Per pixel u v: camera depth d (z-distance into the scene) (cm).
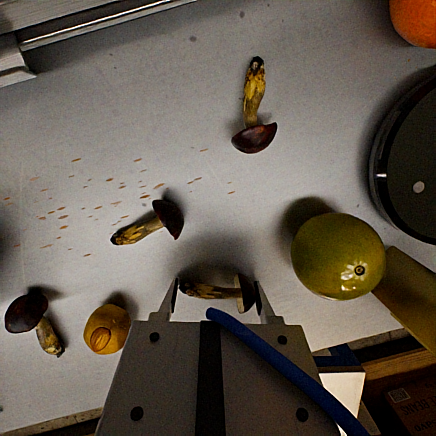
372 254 19.3
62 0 14.4
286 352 17.8
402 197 22.5
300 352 17.9
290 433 13.7
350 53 21.7
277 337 18.8
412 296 22.2
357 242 19.3
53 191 23.4
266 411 14.5
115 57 20.9
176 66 21.3
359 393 50.8
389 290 23.8
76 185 23.4
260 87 20.7
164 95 21.8
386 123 21.9
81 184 23.4
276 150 23.5
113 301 26.6
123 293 26.4
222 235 25.3
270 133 20.1
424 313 20.8
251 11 20.5
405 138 21.2
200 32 20.7
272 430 13.7
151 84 21.5
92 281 25.9
